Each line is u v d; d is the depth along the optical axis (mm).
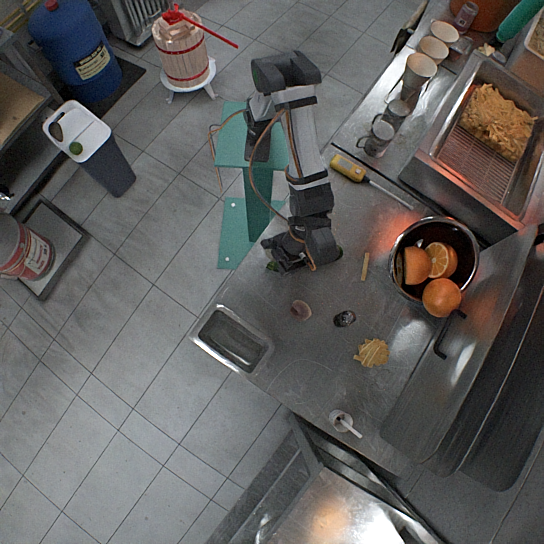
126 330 1705
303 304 814
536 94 875
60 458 1546
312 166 578
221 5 2241
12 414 1588
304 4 2254
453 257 771
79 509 1488
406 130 982
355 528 717
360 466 1357
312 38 2163
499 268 667
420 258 774
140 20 2019
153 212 1848
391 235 903
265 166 908
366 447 782
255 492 1330
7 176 1753
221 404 1632
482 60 897
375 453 778
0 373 1635
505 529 443
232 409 1627
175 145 1944
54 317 1712
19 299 1730
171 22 1490
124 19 1951
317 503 732
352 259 887
